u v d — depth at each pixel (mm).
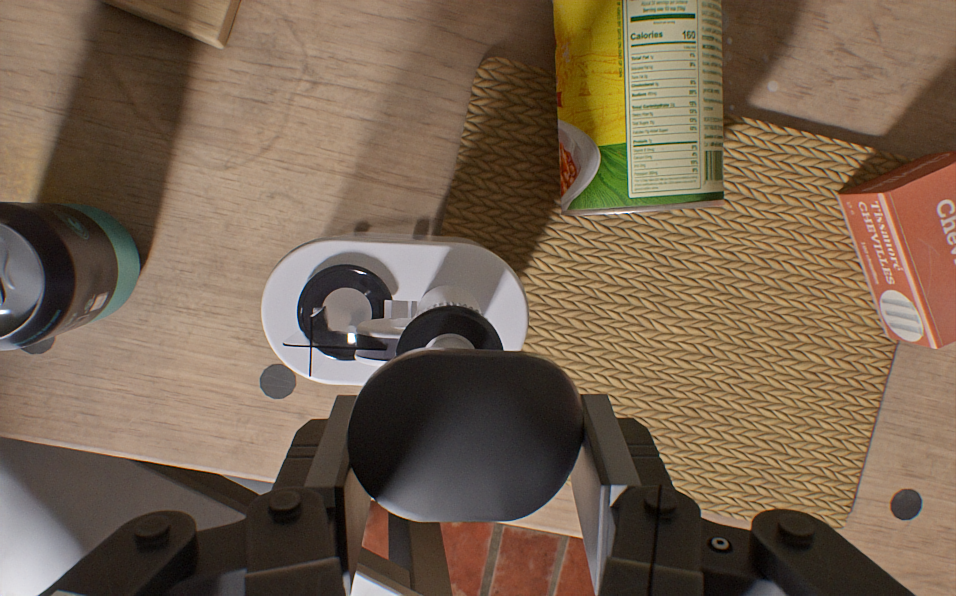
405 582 561
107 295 352
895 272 404
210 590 117
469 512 139
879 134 428
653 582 98
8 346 307
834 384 438
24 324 296
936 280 393
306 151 400
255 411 413
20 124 386
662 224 418
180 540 116
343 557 135
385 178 405
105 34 385
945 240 391
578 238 414
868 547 456
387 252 306
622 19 334
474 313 212
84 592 106
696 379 430
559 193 411
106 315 381
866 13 420
